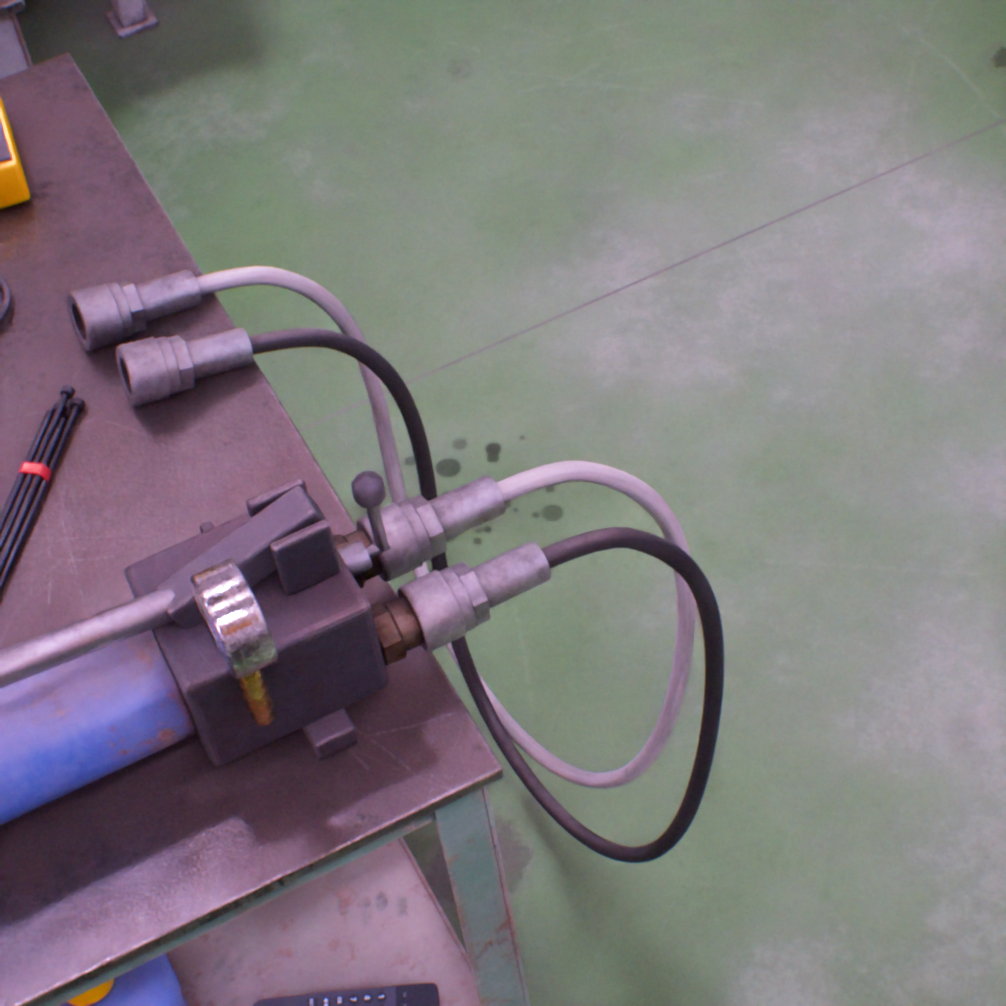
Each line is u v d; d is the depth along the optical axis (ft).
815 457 8.013
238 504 4.964
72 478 5.065
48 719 4.210
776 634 7.511
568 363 8.444
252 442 5.084
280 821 4.400
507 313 8.654
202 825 4.412
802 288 8.585
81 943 4.262
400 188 9.200
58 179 5.767
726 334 8.463
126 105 9.740
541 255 8.851
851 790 7.079
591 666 7.499
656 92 9.444
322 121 9.535
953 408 8.103
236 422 5.131
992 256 8.598
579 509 7.961
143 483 5.034
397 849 6.352
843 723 7.249
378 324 8.684
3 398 5.257
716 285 8.642
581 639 7.578
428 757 4.466
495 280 8.782
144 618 4.208
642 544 4.669
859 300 8.512
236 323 8.766
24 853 4.410
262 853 4.355
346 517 4.907
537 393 8.356
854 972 6.660
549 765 6.438
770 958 6.718
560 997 6.701
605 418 8.239
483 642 7.611
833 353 8.342
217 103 9.687
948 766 7.102
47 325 5.408
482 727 7.379
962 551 7.666
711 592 4.920
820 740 7.215
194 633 4.264
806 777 7.127
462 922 4.900
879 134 9.129
